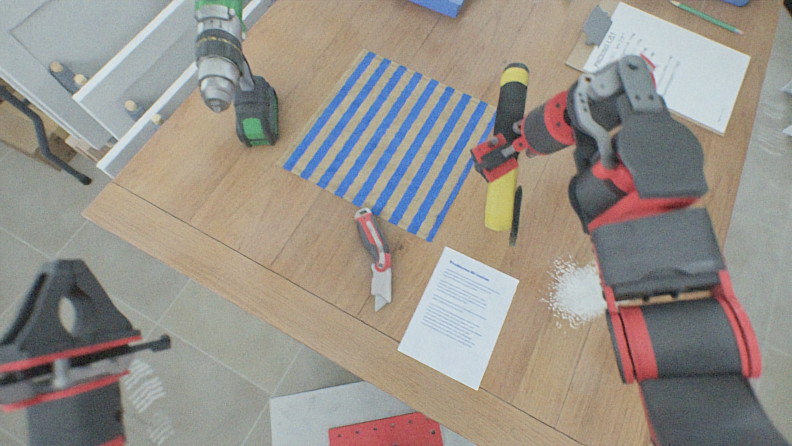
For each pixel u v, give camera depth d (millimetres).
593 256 650
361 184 683
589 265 644
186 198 664
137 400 1237
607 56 802
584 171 385
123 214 650
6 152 1535
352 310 606
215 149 700
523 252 648
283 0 834
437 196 679
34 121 1234
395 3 841
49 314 294
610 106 348
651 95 319
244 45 787
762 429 228
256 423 1224
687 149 304
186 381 1261
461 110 745
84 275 326
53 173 1509
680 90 776
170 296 1356
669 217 290
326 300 610
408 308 610
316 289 616
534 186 693
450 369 579
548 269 639
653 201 295
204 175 681
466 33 817
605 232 306
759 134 1677
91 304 328
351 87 757
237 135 676
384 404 822
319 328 595
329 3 835
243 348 1302
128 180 673
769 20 858
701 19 852
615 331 291
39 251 1398
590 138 406
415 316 605
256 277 620
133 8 971
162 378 1262
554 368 584
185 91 885
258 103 653
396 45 799
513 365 584
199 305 1348
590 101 345
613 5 855
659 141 305
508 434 551
